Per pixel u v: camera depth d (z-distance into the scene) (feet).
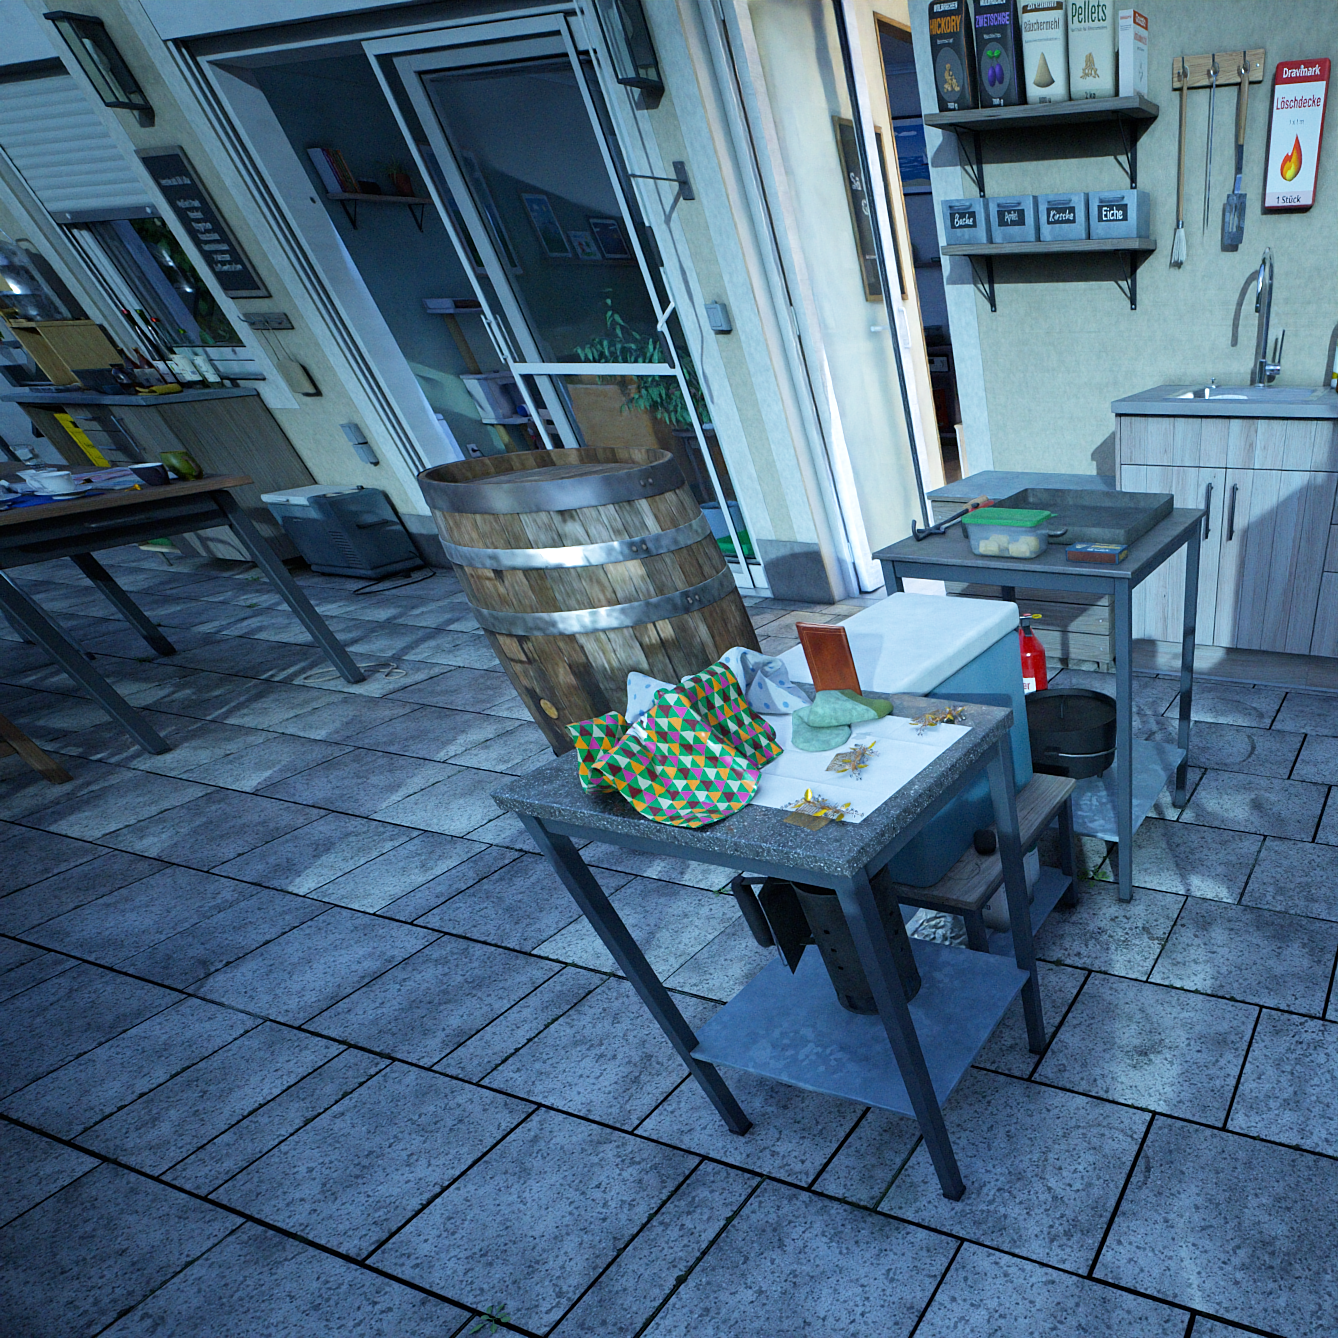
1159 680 10.487
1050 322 9.585
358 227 17.549
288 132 16.223
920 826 3.227
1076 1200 4.551
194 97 10.950
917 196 22.049
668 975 6.125
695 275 10.479
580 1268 4.285
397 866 7.368
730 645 6.588
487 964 6.262
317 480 15.070
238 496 14.144
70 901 7.033
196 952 6.442
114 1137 5.020
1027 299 9.498
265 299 12.760
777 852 2.800
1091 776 6.701
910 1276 4.221
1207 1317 4.095
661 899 6.892
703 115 9.263
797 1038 4.405
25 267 13.247
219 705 10.414
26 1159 4.905
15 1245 4.454
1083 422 10.220
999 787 3.872
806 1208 4.544
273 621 13.123
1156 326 9.279
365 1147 4.927
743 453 11.976
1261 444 8.305
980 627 4.671
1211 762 8.668
